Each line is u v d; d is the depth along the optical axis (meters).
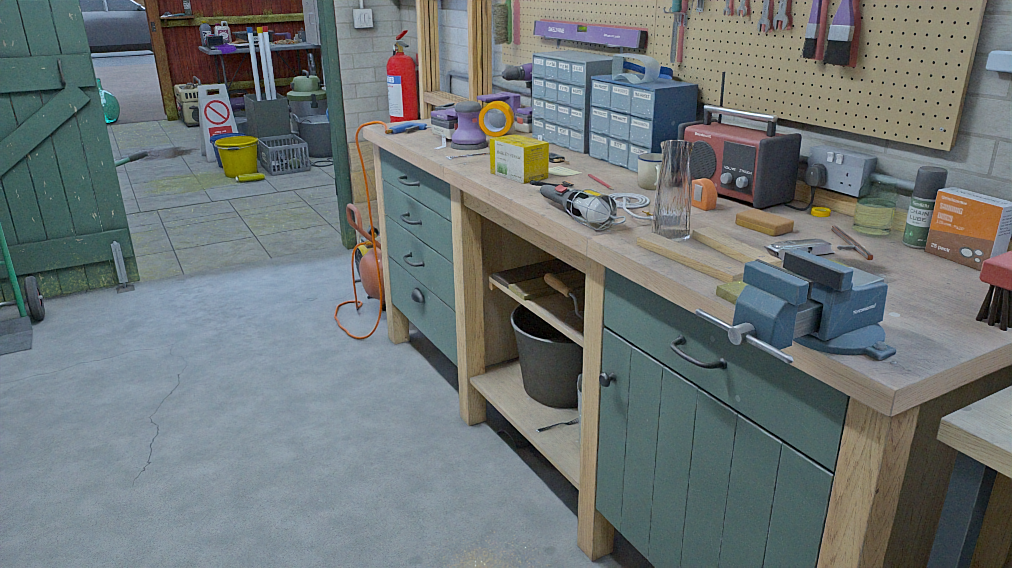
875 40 1.568
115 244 3.549
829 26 1.657
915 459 1.294
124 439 2.488
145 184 5.506
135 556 1.986
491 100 2.790
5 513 2.153
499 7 2.738
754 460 1.331
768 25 1.780
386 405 2.658
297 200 5.063
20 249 3.405
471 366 2.447
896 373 1.054
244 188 5.365
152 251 4.172
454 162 2.245
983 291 1.311
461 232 2.259
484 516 2.111
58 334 3.224
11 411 2.658
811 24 1.661
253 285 3.697
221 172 5.810
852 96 1.641
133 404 2.689
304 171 5.791
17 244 3.414
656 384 1.543
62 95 3.286
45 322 3.337
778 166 1.732
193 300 3.538
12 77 3.176
